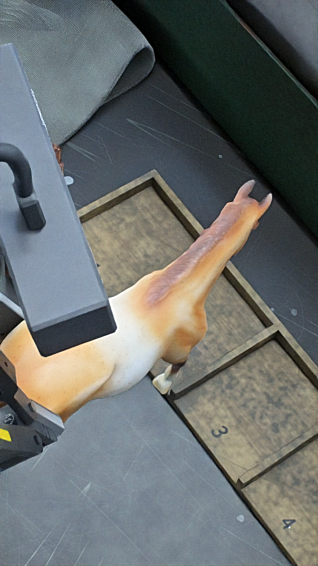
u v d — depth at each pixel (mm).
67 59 975
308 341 893
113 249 904
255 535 814
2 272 893
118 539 803
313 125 865
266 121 917
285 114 889
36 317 415
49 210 434
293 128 889
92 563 793
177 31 965
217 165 962
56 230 430
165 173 953
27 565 787
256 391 859
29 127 451
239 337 879
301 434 846
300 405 857
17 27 994
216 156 967
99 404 849
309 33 856
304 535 810
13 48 469
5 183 441
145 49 979
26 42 989
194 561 801
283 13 871
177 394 840
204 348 871
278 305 905
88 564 792
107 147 959
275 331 871
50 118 961
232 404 852
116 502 815
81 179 942
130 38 960
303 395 861
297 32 868
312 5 836
